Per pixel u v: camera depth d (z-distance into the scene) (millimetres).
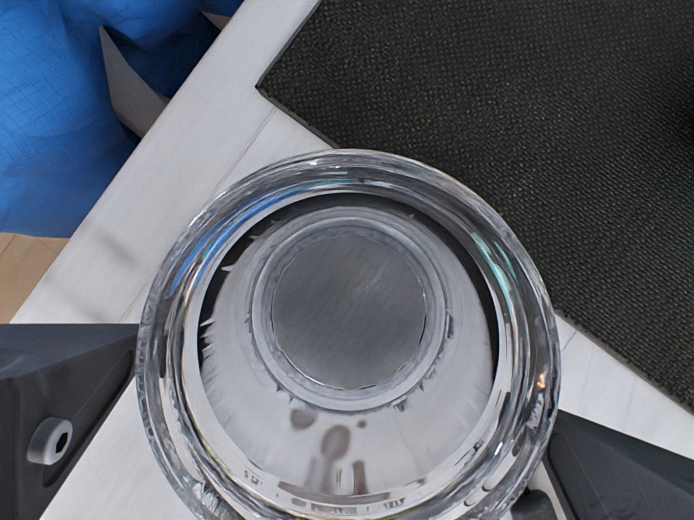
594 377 175
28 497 63
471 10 178
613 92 176
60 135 202
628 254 174
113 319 179
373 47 178
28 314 179
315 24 178
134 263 179
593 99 176
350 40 178
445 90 177
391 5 178
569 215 175
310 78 178
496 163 176
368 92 177
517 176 176
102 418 83
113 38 243
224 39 181
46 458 60
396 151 176
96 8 198
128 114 253
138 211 180
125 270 179
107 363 80
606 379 175
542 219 175
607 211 175
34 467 63
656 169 175
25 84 177
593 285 174
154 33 226
